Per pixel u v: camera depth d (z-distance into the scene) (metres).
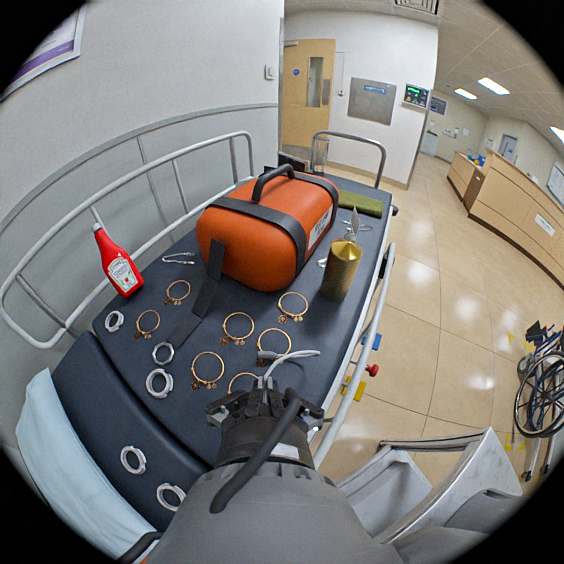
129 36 0.160
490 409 0.607
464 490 0.109
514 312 1.073
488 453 0.148
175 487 0.167
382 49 1.290
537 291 1.224
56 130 0.181
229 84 0.604
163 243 0.723
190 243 0.584
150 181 0.556
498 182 1.579
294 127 2.606
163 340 0.369
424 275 1.385
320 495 0.054
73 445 0.119
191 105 0.532
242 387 0.320
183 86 0.453
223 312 0.426
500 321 1.036
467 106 3.448
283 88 2.201
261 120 0.898
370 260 0.547
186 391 0.304
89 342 0.334
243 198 0.474
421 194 2.537
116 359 0.321
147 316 0.404
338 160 2.820
